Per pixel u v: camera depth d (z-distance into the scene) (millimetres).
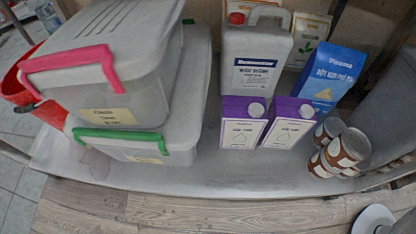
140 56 140
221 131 369
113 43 158
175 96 309
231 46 381
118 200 516
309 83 413
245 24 388
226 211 509
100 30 177
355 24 533
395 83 307
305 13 455
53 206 476
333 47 339
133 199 521
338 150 298
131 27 178
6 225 395
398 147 303
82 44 161
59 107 337
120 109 210
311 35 489
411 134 263
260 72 449
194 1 542
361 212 453
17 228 400
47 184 521
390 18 466
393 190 503
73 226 447
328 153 331
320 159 357
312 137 466
